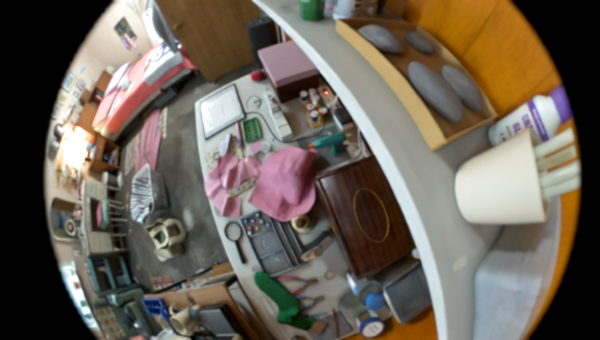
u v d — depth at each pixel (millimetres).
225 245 465
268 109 572
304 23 135
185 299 358
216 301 366
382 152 103
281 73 463
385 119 103
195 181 1271
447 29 103
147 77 980
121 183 1270
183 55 1092
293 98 575
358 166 359
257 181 512
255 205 491
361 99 106
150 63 1019
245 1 779
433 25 119
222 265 1006
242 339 302
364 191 344
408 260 397
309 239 472
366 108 104
